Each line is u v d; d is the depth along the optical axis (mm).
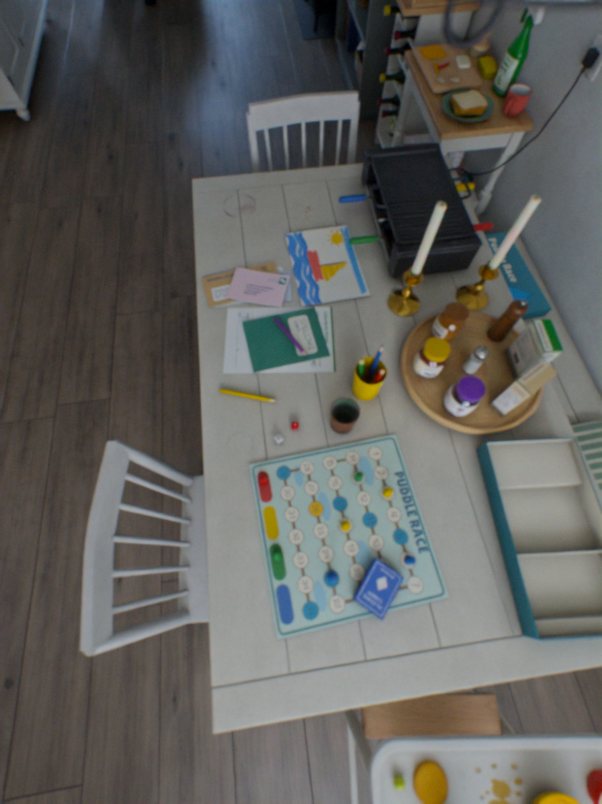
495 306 1081
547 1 251
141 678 1359
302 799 1233
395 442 916
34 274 2092
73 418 1754
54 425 1741
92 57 2937
